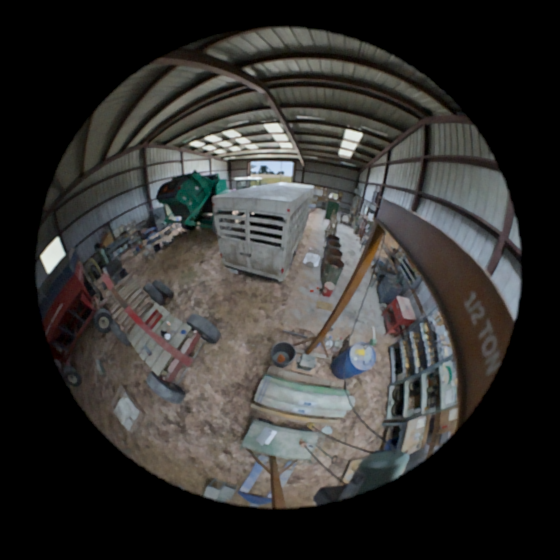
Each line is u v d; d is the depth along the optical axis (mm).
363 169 8654
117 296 967
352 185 11456
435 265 295
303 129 5424
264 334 3021
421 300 2407
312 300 3927
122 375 1139
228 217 3229
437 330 1224
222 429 1167
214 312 3355
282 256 3449
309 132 5677
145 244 6105
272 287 4259
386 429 816
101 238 3454
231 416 1446
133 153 3336
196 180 4653
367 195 8313
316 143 6975
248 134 6540
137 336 1633
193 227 7493
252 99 2802
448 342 939
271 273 3893
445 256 243
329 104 2640
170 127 3267
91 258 2850
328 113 3326
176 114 2426
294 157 11259
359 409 1479
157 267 4545
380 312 3538
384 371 2073
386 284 3636
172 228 7491
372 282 4672
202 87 1225
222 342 2734
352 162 8850
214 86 1402
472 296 102
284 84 1808
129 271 4105
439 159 1139
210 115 3585
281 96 2593
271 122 4827
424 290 2391
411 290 2803
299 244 6569
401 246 521
